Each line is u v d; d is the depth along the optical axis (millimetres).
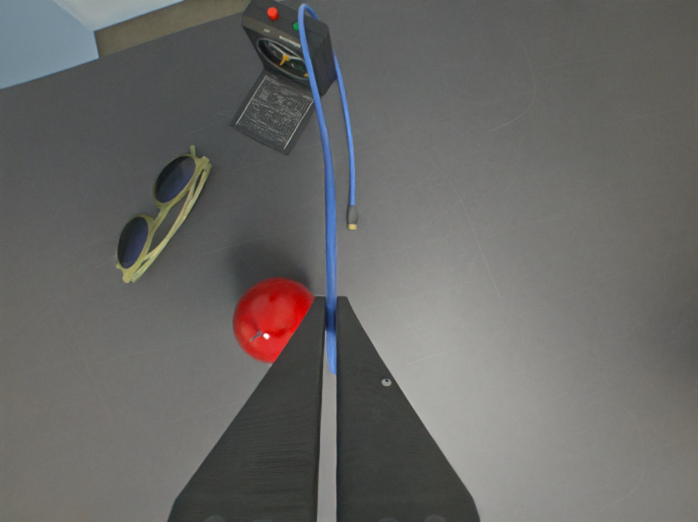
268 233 343
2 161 348
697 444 338
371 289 342
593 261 336
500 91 333
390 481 70
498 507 345
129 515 356
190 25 1248
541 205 336
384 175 339
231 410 349
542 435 342
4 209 349
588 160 333
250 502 64
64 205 348
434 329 342
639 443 340
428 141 337
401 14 333
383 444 79
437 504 66
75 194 347
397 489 69
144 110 343
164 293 347
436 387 343
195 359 348
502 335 340
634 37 328
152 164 344
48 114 345
